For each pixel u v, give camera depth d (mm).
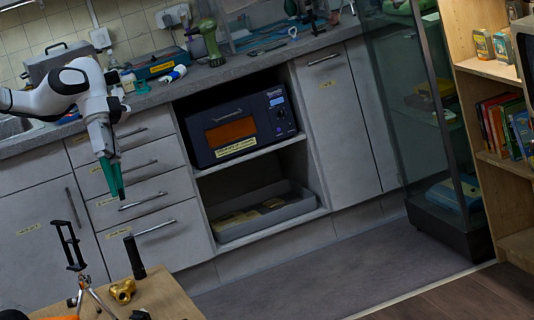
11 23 4816
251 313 4422
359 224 4862
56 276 4496
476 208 4345
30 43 4853
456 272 4251
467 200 4358
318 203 4851
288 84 4671
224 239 4706
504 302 3926
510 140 3878
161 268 3013
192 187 4566
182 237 4598
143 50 4985
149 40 4983
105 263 4538
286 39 4687
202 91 4882
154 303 2805
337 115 4663
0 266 4430
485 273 4176
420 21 3989
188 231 4600
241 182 5196
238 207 5039
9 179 4369
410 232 4725
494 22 4010
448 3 3950
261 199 5060
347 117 4676
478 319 3865
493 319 3836
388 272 4420
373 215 4870
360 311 4173
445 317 3945
